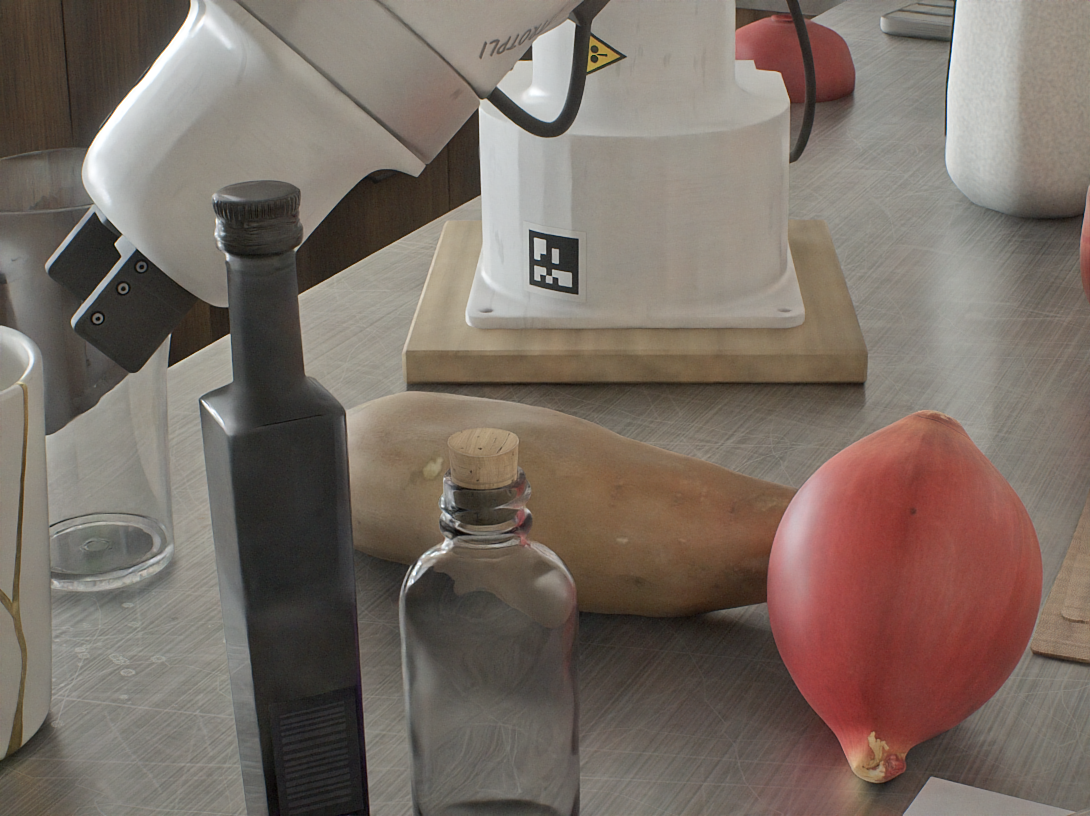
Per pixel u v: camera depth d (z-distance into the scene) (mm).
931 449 477
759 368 719
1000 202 916
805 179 988
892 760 466
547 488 535
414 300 821
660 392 718
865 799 466
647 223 725
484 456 411
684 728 499
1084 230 724
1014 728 493
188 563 594
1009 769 475
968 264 854
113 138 442
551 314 743
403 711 510
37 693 491
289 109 423
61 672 531
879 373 731
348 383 733
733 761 484
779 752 487
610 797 470
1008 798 462
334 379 737
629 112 729
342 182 439
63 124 2671
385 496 556
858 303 807
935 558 456
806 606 468
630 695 516
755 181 738
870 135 1074
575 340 730
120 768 485
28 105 2595
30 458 463
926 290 821
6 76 2542
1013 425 682
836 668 465
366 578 583
